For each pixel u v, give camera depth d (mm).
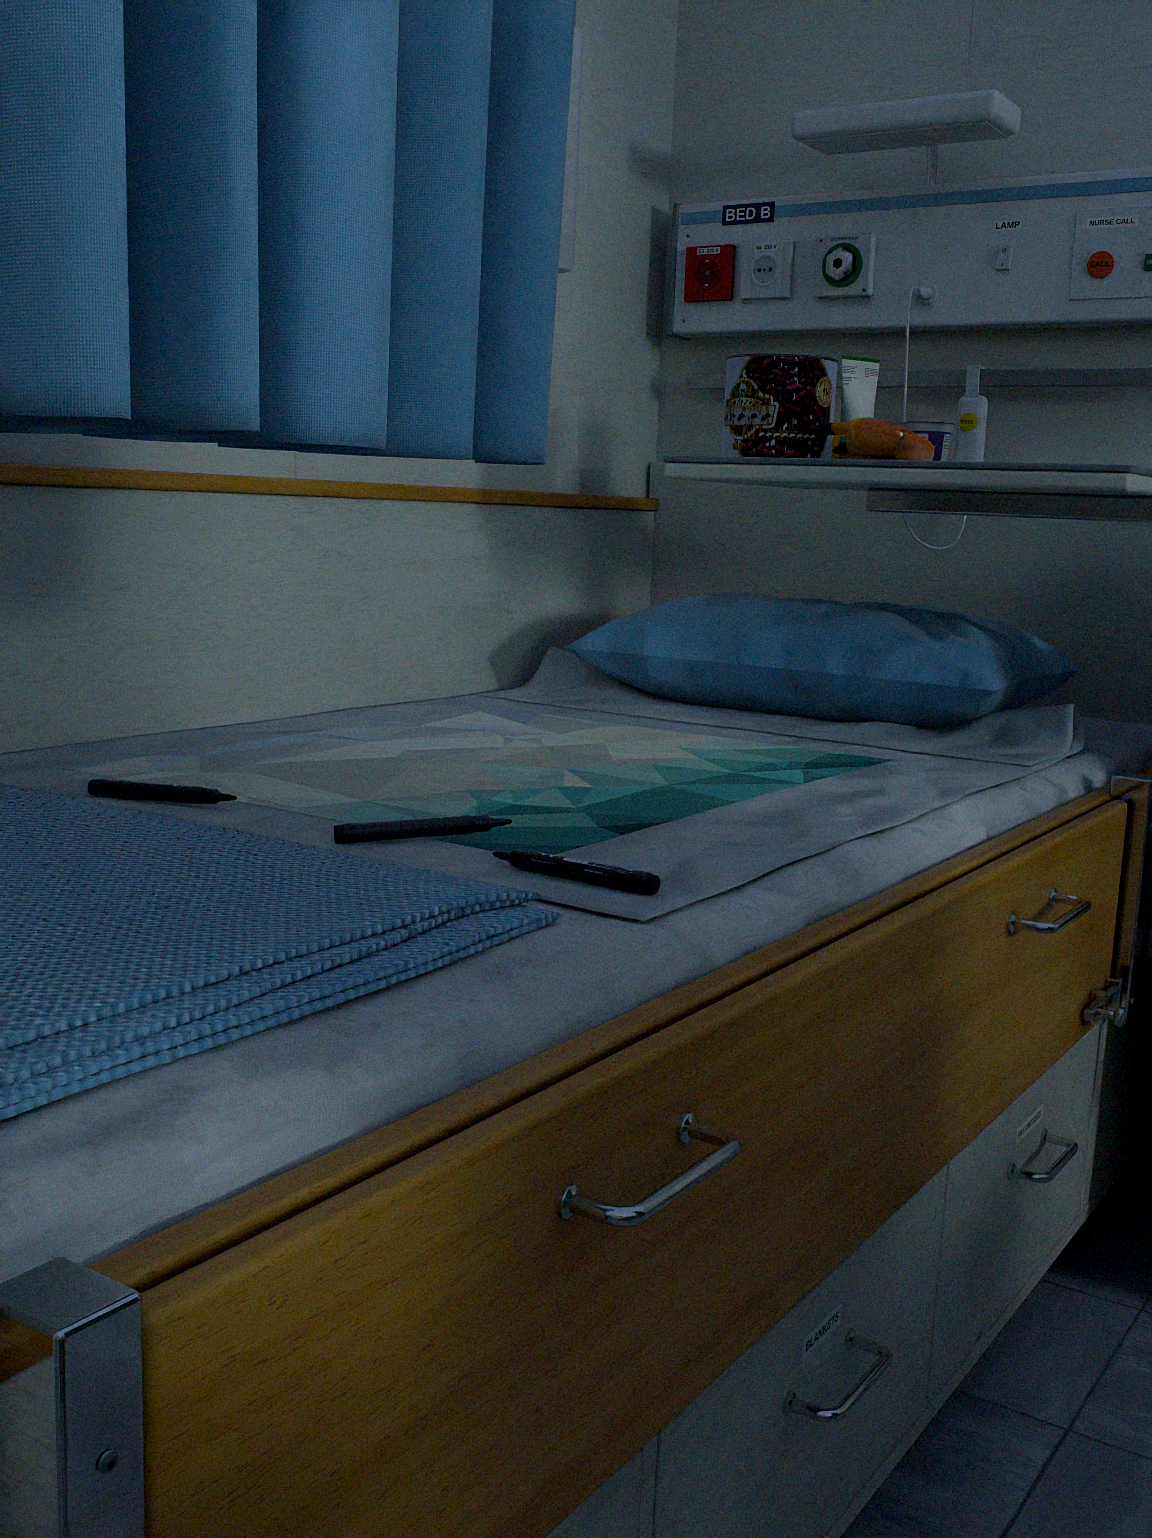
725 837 1235
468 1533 732
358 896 917
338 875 971
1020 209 2123
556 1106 752
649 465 2545
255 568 1799
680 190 2477
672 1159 860
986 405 2195
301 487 1834
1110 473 1611
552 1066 795
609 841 1204
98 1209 592
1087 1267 1926
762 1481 1099
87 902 892
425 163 678
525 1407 761
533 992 850
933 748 1757
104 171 479
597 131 2300
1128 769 1864
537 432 756
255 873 973
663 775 1511
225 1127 656
